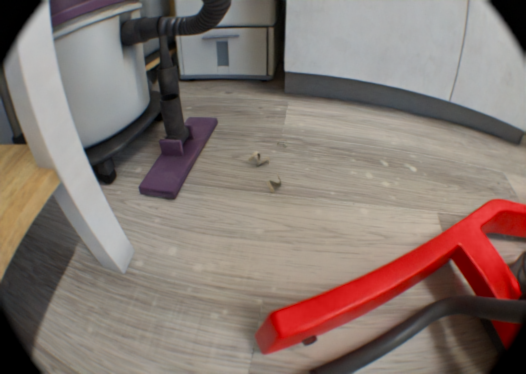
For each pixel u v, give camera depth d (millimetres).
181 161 496
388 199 456
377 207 442
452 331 259
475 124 697
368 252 375
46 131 177
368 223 416
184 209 437
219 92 793
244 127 629
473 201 449
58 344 230
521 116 543
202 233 402
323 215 430
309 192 469
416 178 501
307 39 597
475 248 266
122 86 431
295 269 358
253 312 310
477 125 697
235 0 653
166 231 402
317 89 759
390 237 394
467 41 471
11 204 163
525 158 607
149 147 574
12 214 154
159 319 294
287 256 374
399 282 247
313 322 221
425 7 452
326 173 507
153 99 599
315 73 659
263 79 836
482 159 571
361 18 527
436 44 515
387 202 451
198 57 801
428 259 263
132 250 361
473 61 504
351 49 592
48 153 188
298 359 262
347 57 610
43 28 130
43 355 206
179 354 261
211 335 284
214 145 574
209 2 265
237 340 281
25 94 142
